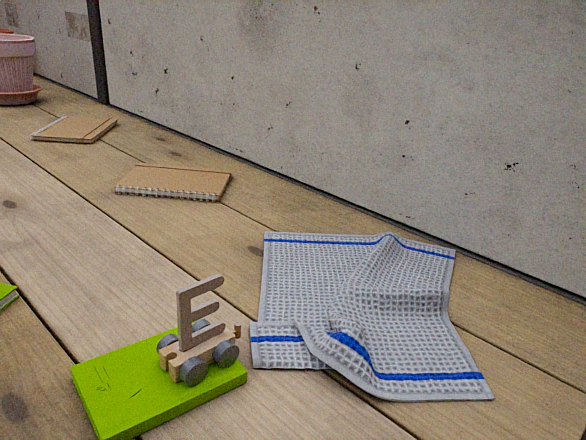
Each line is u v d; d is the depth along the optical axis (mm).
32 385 467
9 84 1434
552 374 537
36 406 444
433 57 734
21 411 438
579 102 613
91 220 799
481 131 713
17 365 490
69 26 1608
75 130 1224
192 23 1132
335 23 844
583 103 610
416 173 813
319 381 499
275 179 1041
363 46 817
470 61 696
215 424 441
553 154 652
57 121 1290
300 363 512
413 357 540
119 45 1406
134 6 1289
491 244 753
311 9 873
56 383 471
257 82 1030
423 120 776
